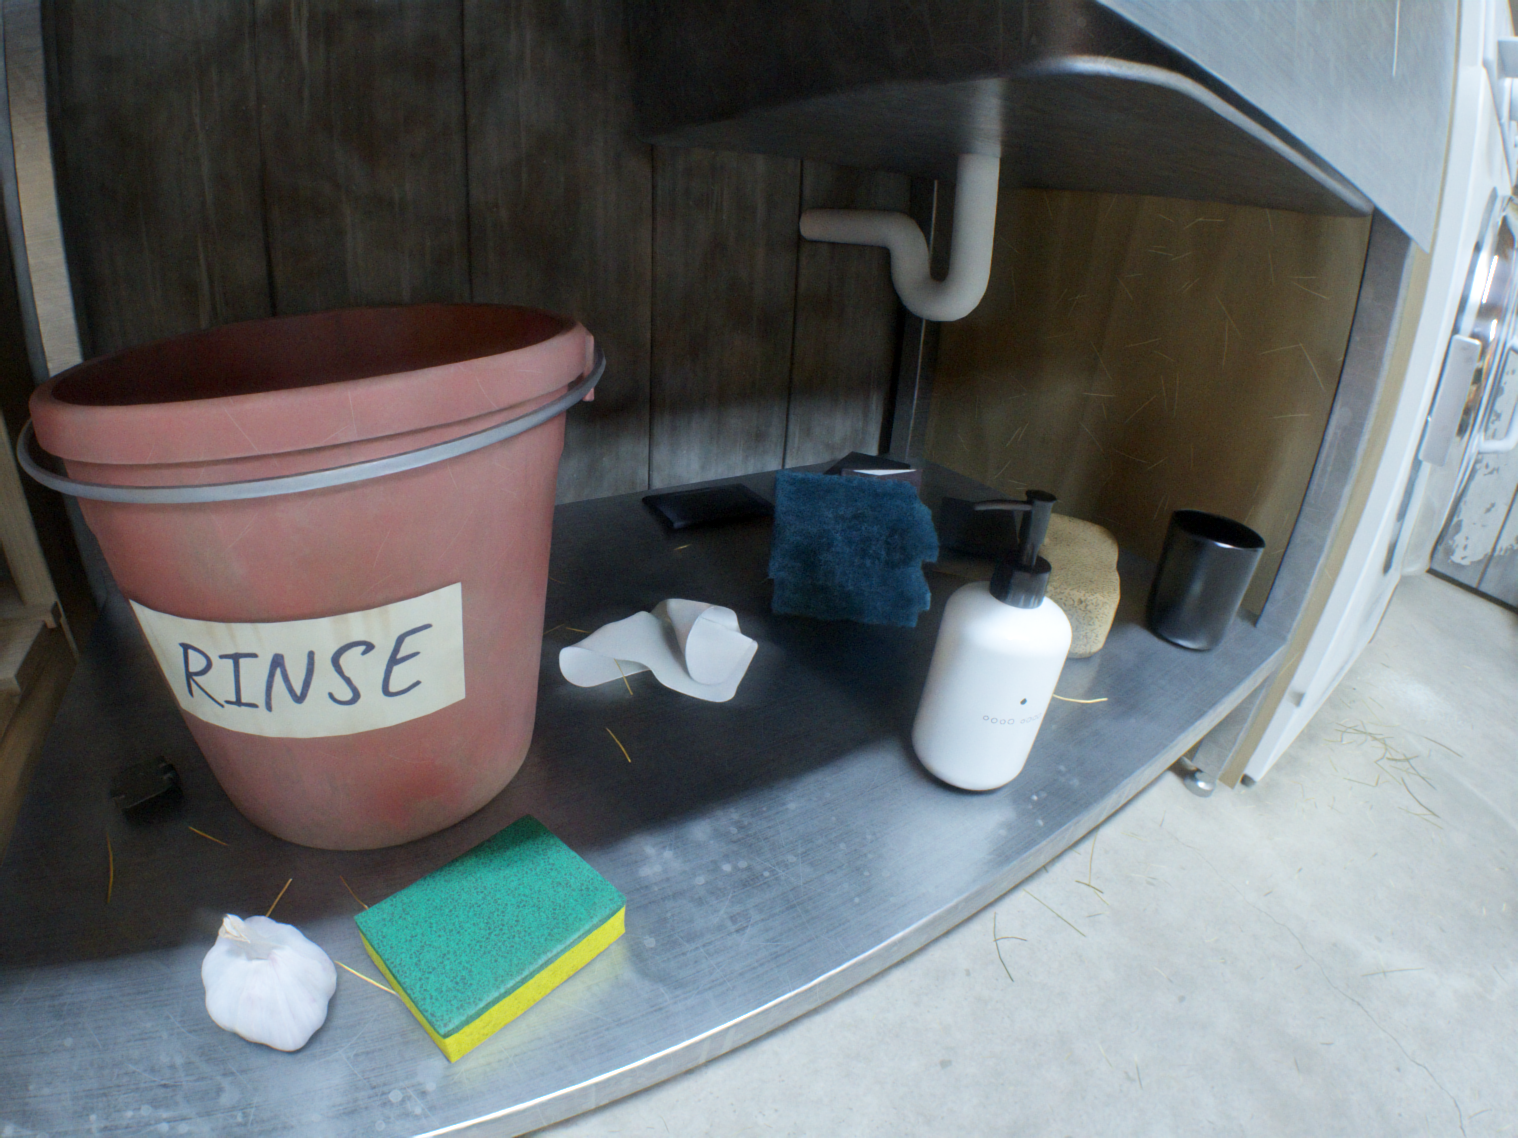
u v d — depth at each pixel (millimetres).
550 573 630
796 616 556
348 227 612
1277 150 237
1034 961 434
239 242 578
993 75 238
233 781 328
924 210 796
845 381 908
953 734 353
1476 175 288
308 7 514
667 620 546
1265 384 491
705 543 684
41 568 525
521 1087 228
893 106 330
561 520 739
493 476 281
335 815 324
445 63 581
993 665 325
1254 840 491
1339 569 444
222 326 414
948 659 351
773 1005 259
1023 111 291
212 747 317
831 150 544
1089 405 686
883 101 320
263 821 340
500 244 673
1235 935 408
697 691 468
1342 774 537
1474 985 281
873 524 514
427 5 552
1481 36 238
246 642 262
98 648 506
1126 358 630
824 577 532
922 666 484
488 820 365
